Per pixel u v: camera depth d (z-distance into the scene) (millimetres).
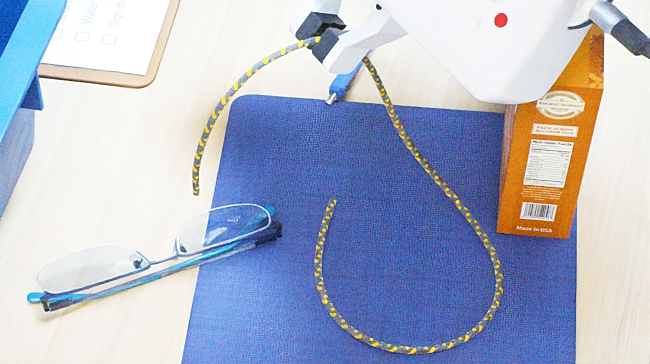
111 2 985
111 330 838
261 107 936
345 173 905
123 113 933
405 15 735
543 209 859
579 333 842
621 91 950
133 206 890
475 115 934
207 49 967
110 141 920
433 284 858
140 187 899
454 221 885
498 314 846
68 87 946
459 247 874
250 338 834
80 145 918
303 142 919
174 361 827
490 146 919
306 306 847
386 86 950
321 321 842
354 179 902
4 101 780
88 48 960
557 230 872
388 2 741
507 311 847
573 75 783
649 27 984
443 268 864
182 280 859
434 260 868
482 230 874
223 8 989
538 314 847
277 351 829
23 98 786
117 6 982
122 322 841
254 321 841
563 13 693
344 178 903
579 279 864
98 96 942
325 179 902
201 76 953
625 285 862
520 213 864
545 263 868
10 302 848
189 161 911
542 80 717
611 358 832
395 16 739
